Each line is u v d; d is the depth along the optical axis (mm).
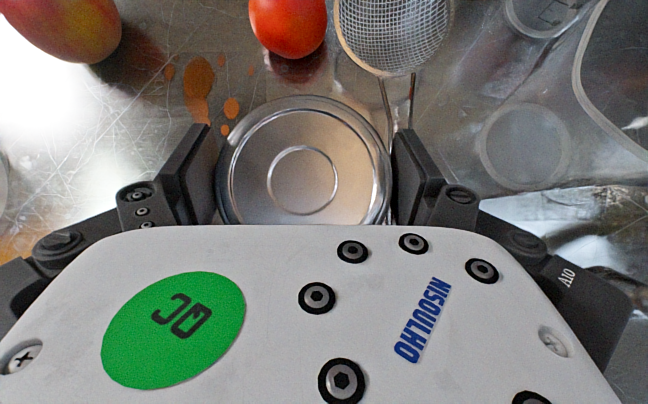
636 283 195
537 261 85
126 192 89
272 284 54
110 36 219
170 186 94
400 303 52
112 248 62
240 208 120
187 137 110
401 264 60
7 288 70
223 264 58
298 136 122
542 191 204
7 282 71
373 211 118
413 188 105
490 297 55
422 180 100
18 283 71
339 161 121
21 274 73
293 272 56
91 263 58
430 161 105
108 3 213
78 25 198
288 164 122
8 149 240
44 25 191
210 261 58
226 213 119
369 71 209
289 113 123
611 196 229
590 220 228
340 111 122
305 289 52
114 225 84
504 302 55
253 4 204
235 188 121
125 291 52
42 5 184
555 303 79
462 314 51
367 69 209
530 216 229
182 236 65
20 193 237
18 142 240
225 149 122
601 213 228
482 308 53
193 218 104
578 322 70
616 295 77
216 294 51
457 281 58
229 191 120
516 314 53
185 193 97
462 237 70
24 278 72
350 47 228
